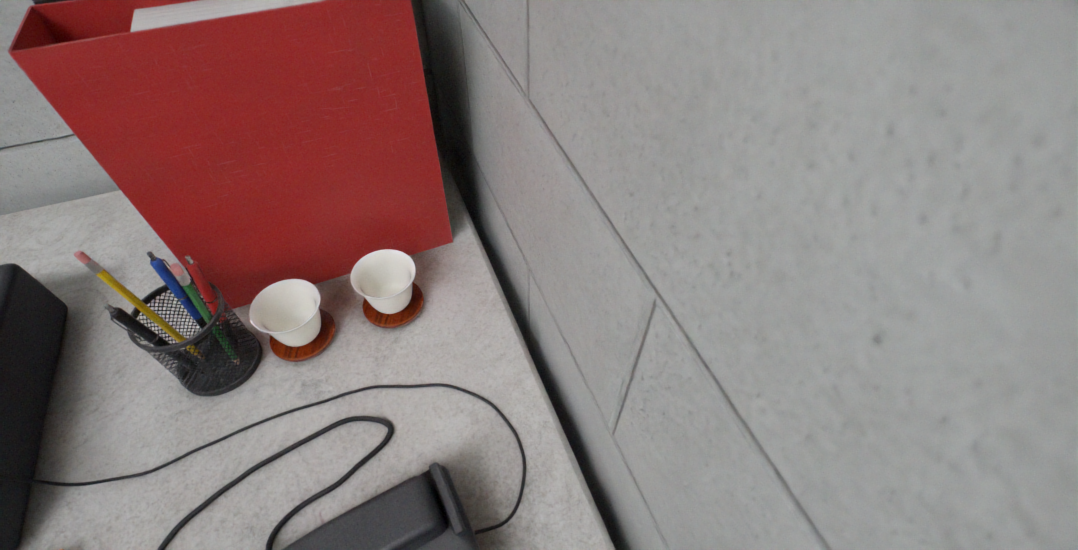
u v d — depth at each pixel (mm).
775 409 215
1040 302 113
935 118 122
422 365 570
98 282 634
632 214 289
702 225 227
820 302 174
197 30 397
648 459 378
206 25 397
